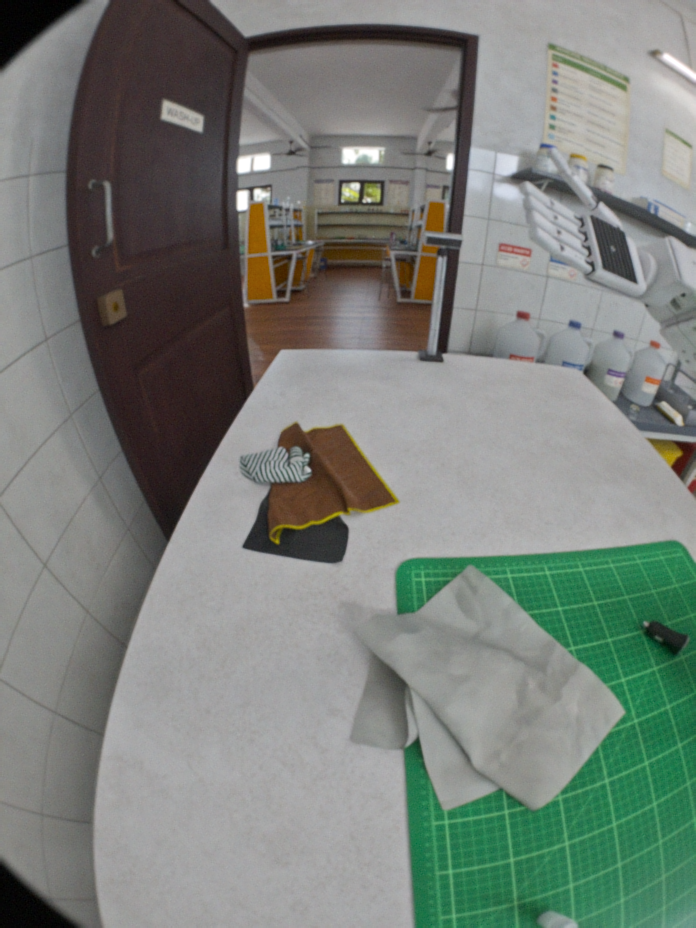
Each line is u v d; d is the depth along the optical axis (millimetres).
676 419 1231
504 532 431
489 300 1345
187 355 906
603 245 272
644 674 267
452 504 466
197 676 254
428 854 149
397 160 6296
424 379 771
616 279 283
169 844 113
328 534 409
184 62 327
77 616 551
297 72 2335
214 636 290
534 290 1313
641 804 154
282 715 241
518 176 951
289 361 818
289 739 225
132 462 683
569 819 161
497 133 883
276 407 638
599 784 183
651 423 1165
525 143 902
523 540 421
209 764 190
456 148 960
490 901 105
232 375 1288
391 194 6881
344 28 532
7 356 345
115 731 183
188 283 825
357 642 307
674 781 162
